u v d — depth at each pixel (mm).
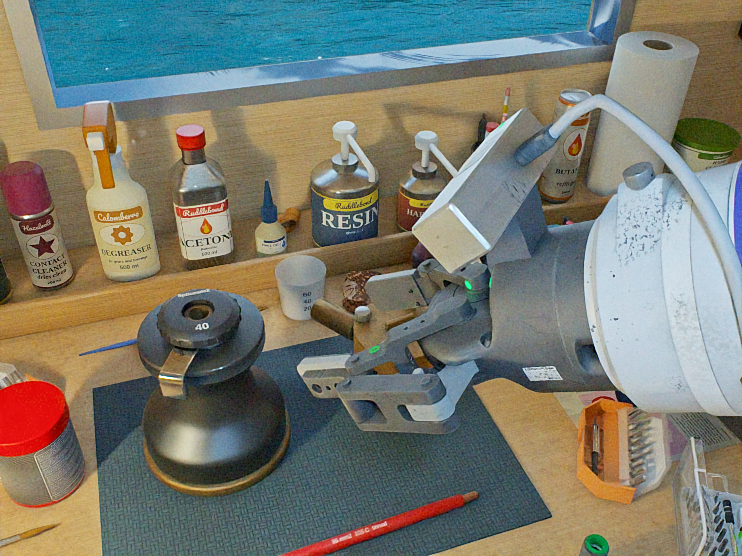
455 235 279
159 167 983
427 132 975
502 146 307
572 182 1096
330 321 754
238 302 685
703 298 247
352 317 748
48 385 673
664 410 288
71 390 797
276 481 704
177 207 906
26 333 861
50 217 882
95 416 765
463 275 364
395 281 425
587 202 1041
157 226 1035
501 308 310
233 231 1046
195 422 669
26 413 646
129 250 920
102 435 745
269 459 709
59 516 673
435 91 1053
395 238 962
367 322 727
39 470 649
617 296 268
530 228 310
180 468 672
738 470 728
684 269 252
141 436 745
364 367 353
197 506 680
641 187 274
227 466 671
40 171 855
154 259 949
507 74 1076
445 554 649
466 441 747
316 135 1032
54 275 920
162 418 687
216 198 910
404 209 1015
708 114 1257
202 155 895
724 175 264
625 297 266
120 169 865
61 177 946
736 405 261
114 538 653
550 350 300
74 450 680
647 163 276
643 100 1024
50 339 861
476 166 293
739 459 739
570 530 671
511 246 310
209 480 679
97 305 870
